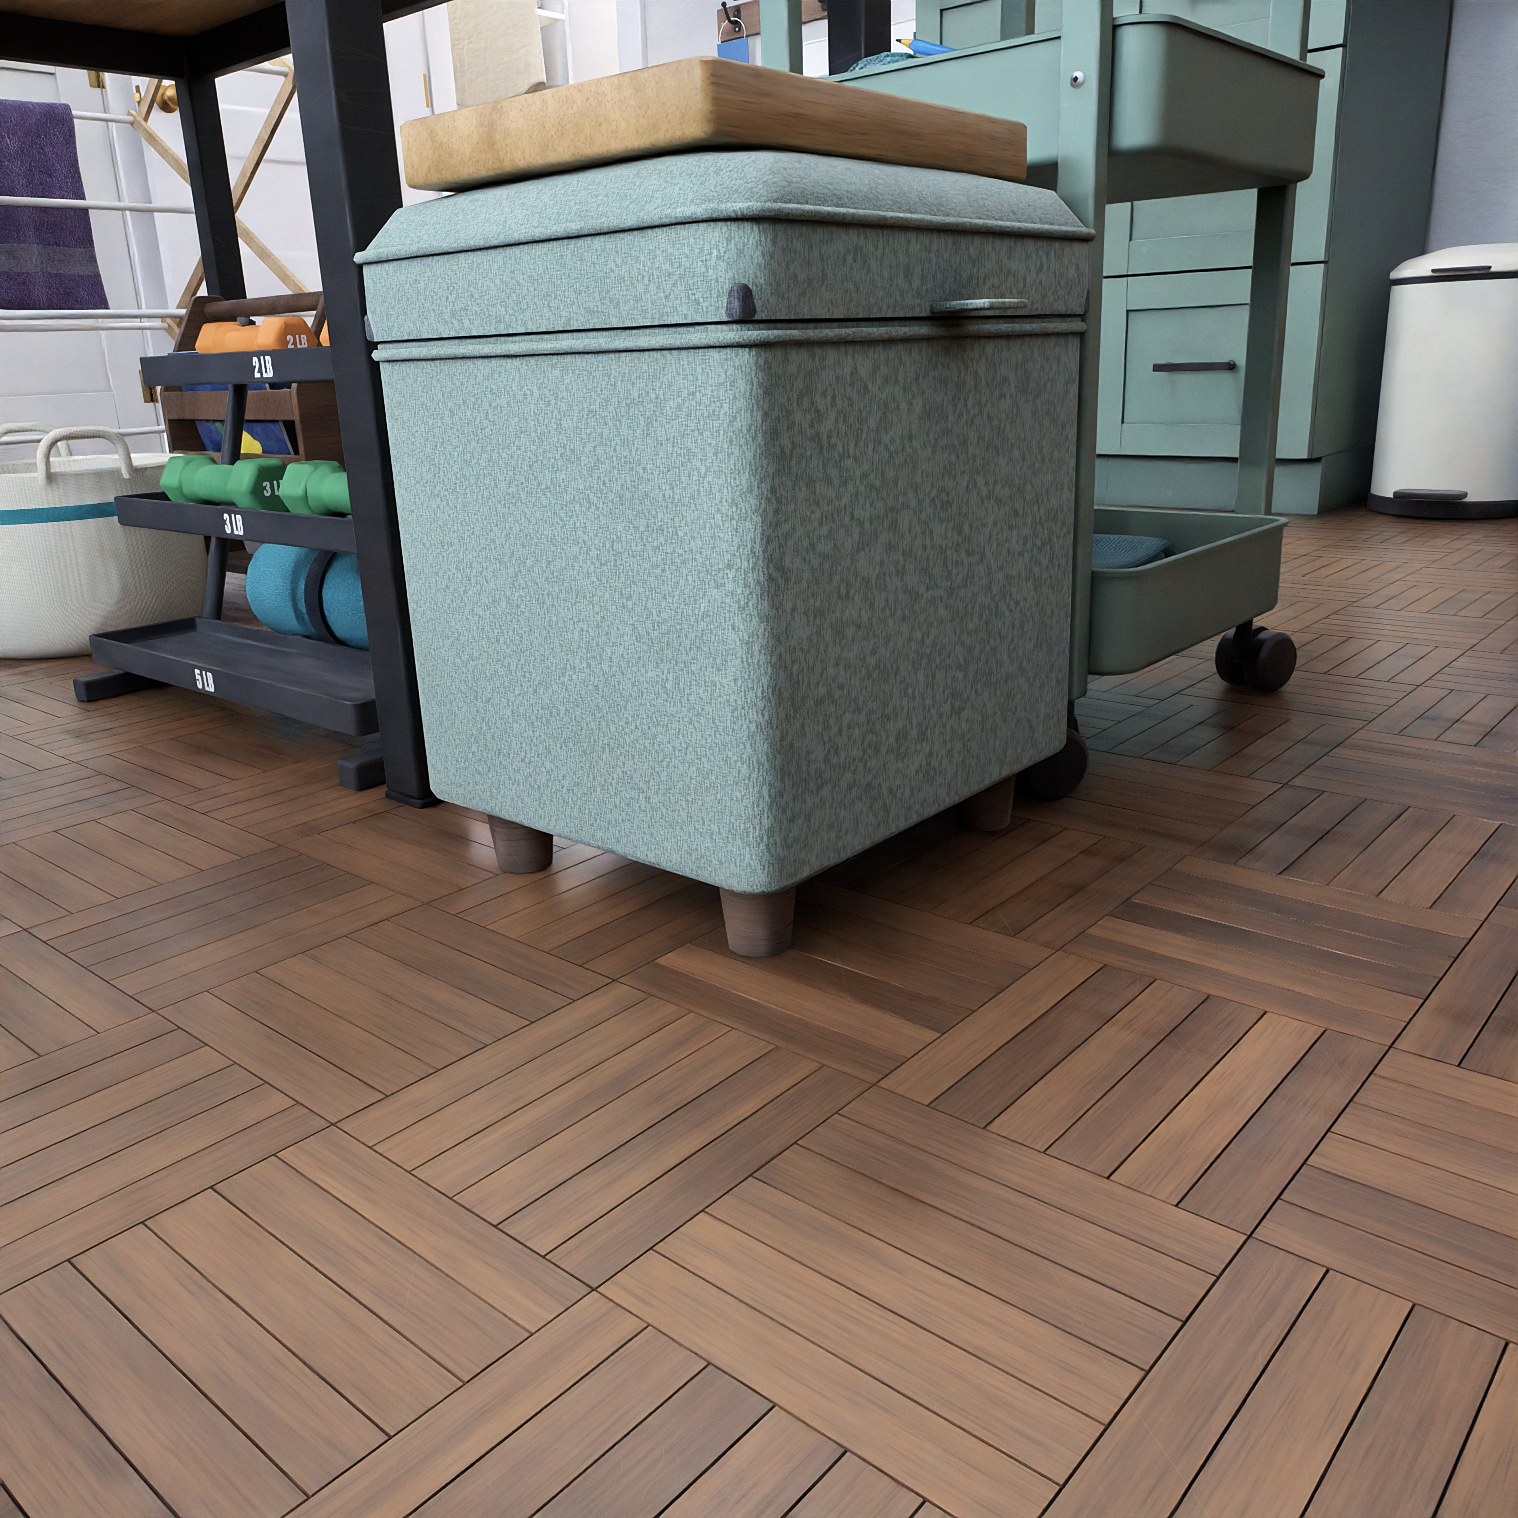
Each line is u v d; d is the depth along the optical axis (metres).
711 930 0.671
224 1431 0.367
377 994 0.617
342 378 0.804
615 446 0.575
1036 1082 0.523
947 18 2.185
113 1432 0.368
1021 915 0.673
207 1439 0.364
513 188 0.589
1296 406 1.967
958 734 0.687
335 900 0.727
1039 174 0.820
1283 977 0.598
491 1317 0.406
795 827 0.593
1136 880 0.711
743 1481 0.344
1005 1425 0.358
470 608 0.675
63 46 1.635
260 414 1.565
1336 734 0.949
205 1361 0.393
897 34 2.395
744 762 0.573
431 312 0.630
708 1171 0.474
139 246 3.415
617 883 0.735
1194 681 1.108
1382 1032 0.548
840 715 0.605
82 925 0.708
